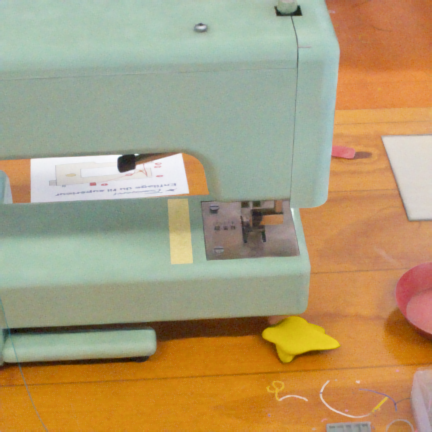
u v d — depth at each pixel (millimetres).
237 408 772
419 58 2583
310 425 759
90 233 787
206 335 830
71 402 778
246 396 781
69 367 805
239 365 805
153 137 659
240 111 650
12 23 643
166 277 757
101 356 792
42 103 637
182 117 651
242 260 763
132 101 640
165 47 622
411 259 897
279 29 634
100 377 797
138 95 638
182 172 994
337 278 880
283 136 665
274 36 628
